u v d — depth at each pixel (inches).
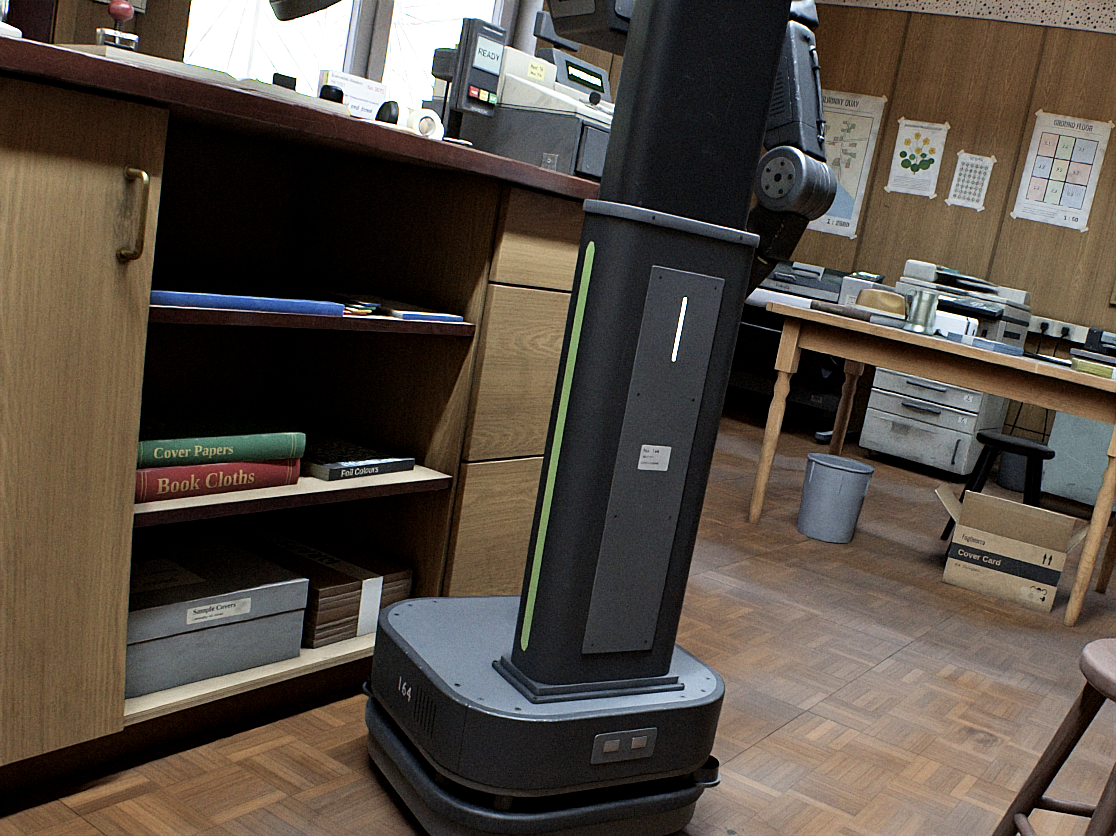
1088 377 122.61
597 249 50.60
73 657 51.71
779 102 58.54
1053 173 229.35
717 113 50.89
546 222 73.69
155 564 63.94
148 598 58.80
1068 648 120.39
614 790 59.28
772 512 158.46
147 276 49.25
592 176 77.92
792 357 141.98
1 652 48.17
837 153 252.24
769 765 76.24
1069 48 223.78
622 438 53.05
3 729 49.30
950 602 129.43
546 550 54.36
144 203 46.49
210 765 60.75
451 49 71.33
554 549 53.92
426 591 77.23
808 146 58.22
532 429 79.52
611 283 50.36
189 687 60.98
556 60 82.30
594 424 52.11
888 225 248.89
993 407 226.28
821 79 251.55
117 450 50.66
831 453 168.02
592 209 50.82
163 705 58.39
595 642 56.19
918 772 80.03
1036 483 150.54
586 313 51.36
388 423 76.88
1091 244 227.80
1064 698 103.21
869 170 249.20
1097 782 84.68
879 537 156.71
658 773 59.10
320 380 79.70
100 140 45.08
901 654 106.40
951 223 241.77
